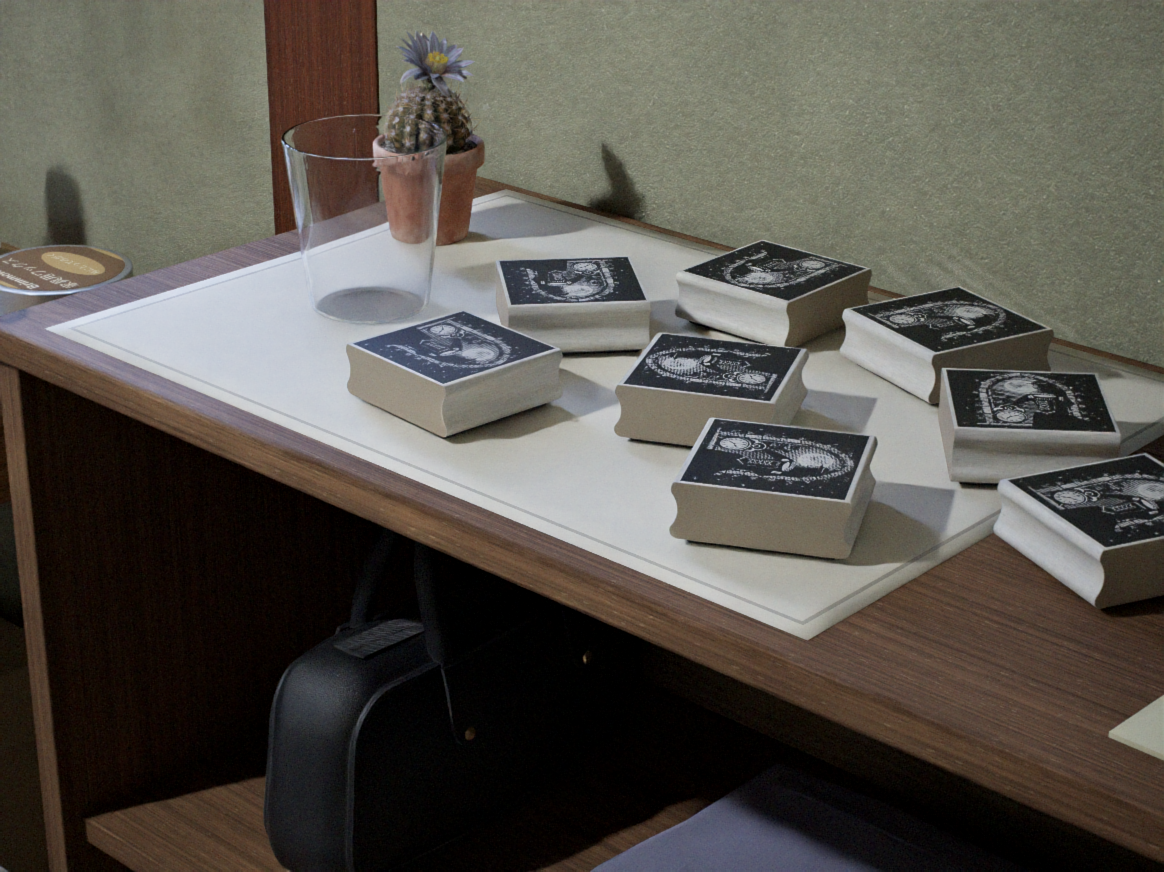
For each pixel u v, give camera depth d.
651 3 1.200
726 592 0.823
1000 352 0.995
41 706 1.163
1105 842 1.133
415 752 1.107
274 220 1.474
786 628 0.797
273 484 1.233
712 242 1.204
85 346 1.052
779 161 1.171
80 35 1.566
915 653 0.781
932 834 1.100
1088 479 0.852
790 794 1.134
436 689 1.115
